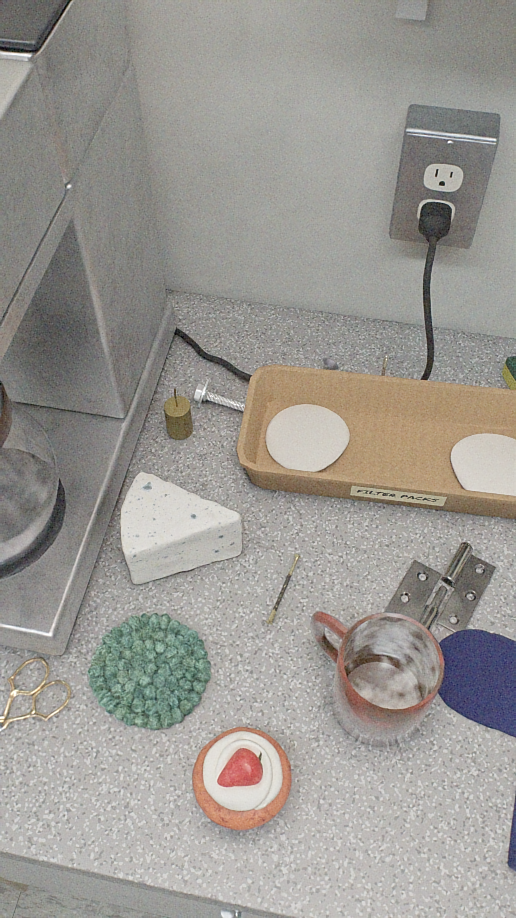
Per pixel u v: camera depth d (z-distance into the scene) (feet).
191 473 2.813
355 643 2.275
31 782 2.260
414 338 3.145
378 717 2.087
